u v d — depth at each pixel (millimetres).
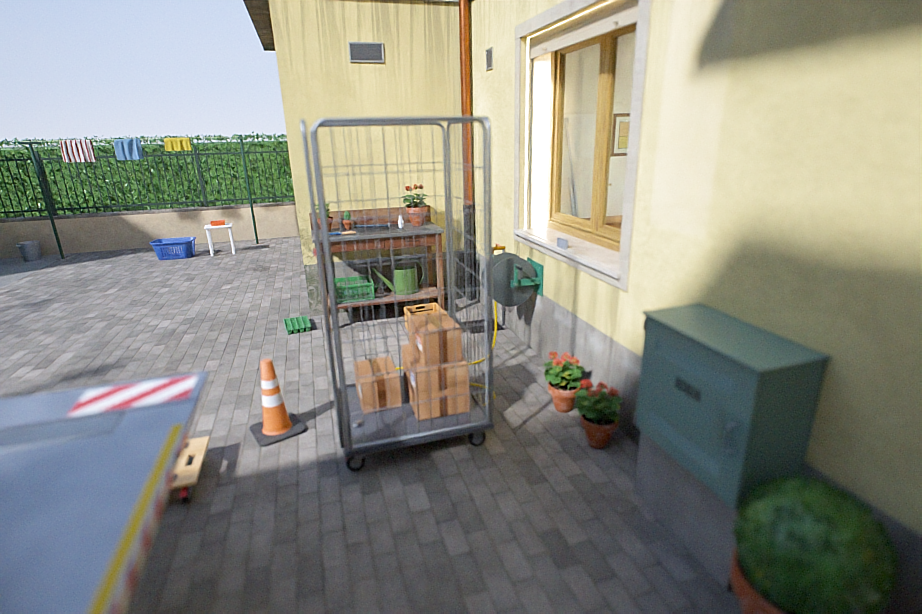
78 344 4364
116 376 3744
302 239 4672
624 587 1904
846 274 1561
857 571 1318
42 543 1045
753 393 1608
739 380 1656
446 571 1994
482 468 2605
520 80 3643
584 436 2857
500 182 4262
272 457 2739
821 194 1607
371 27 4315
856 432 1589
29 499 1176
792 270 1737
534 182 3913
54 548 1031
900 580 1512
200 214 8464
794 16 1623
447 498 2396
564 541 2126
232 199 8622
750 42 1789
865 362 1537
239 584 1959
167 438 1404
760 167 1810
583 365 3244
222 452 2795
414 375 2678
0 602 911
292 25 4137
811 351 1679
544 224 4048
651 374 2107
